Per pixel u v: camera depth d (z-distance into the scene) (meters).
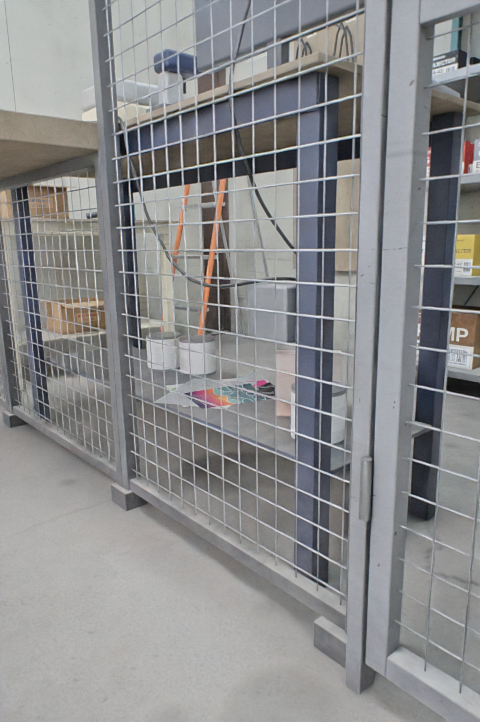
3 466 1.676
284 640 0.925
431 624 0.957
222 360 3.120
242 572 1.117
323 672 0.855
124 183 2.135
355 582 0.778
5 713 0.790
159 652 0.903
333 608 0.886
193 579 1.097
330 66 0.807
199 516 1.189
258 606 1.012
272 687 0.828
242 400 1.465
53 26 2.881
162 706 0.797
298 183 0.813
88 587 1.077
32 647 0.919
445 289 1.190
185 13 3.391
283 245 3.505
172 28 3.347
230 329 4.043
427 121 0.619
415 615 0.980
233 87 0.923
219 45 1.116
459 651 0.893
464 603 1.010
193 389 1.584
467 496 1.427
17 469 1.651
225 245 3.575
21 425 2.053
